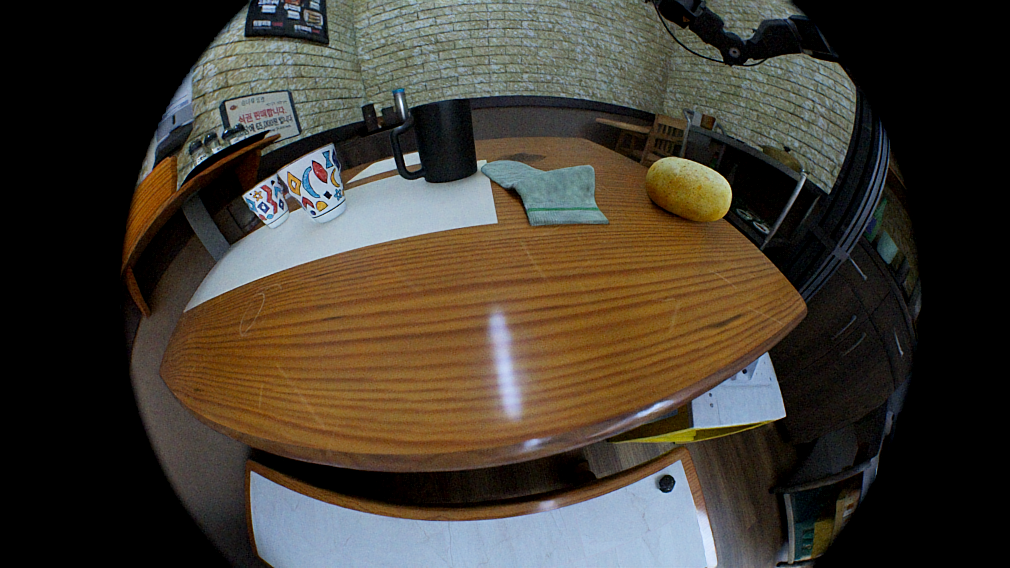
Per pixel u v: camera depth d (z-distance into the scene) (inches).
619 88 43.18
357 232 6.87
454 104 7.02
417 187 9.61
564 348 3.78
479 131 50.62
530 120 50.28
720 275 5.11
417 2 17.87
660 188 6.81
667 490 8.47
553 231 6.34
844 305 8.54
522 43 32.50
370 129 30.32
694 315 4.15
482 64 35.92
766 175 24.88
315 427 2.48
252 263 6.36
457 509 8.96
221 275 6.08
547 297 4.59
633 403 3.02
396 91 31.39
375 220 7.40
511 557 6.84
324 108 21.55
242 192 10.40
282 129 14.05
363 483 17.50
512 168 10.34
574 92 44.47
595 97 45.77
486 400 3.16
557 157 13.12
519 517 8.73
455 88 39.71
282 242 7.34
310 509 6.32
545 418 2.96
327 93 20.69
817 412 10.54
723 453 19.37
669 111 45.27
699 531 5.97
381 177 12.33
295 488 7.00
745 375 11.02
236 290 5.01
